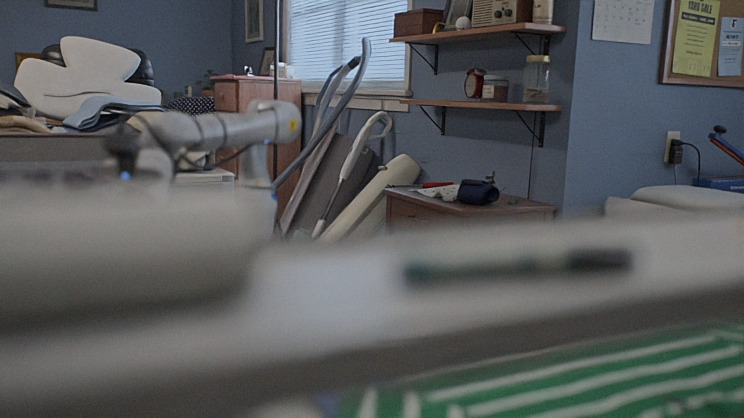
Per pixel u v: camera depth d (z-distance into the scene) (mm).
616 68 2302
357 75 3258
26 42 4901
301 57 4320
